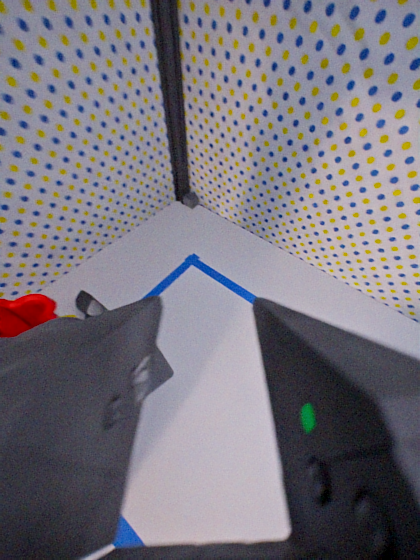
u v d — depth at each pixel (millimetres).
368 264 526
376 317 548
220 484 355
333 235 532
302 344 59
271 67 393
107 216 585
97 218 563
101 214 567
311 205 517
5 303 356
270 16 351
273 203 579
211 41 424
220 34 408
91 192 514
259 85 423
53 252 517
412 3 267
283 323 74
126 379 69
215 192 684
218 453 377
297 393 62
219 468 366
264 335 99
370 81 330
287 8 334
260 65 401
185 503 340
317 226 543
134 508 334
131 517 328
